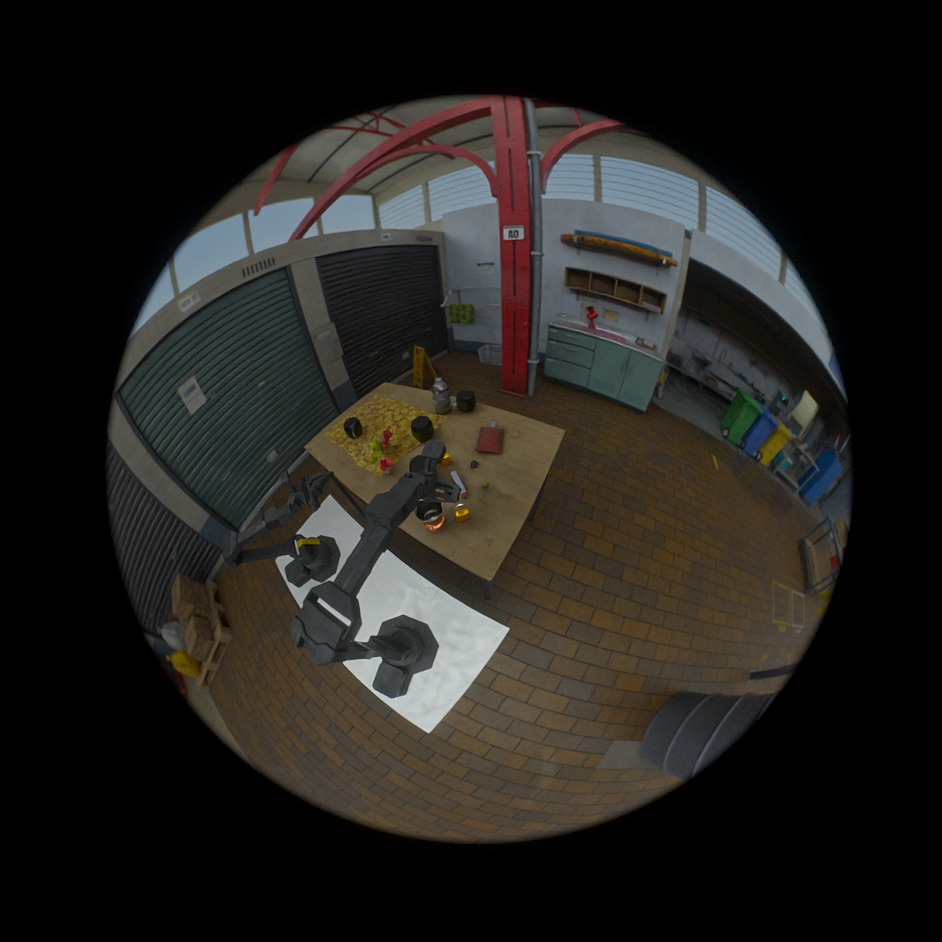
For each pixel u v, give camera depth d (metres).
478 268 2.377
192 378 0.538
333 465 0.849
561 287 2.111
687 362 3.187
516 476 0.765
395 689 0.359
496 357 3.384
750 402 1.345
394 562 0.690
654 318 1.689
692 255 0.726
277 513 0.459
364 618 0.546
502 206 0.922
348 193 2.496
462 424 0.965
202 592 0.625
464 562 0.577
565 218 1.262
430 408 1.066
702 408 2.617
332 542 0.721
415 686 0.404
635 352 1.805
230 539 0.340
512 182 0.675
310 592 0.231
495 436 0.848
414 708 0.348
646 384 1.973
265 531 0.423
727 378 2.555
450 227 1.891
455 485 0.515
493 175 0.665
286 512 0.473
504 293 1.692
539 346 3.000
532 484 0.740
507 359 2.289
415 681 0.416
